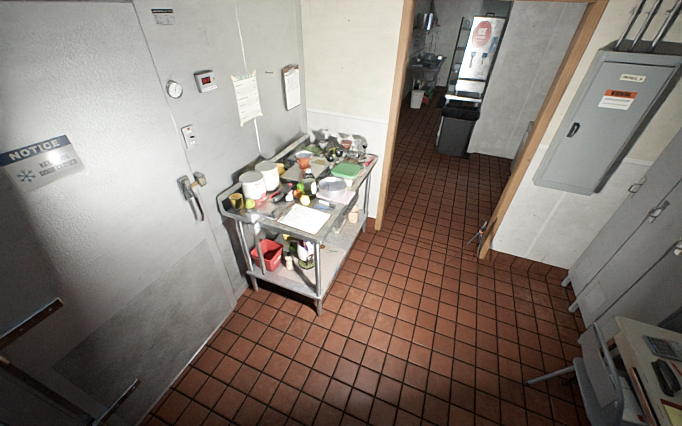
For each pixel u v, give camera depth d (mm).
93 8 974
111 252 1240
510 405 1768
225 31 1547
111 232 1219
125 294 1352
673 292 1444
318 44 2240
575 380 1900
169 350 1711
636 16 1529
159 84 1253
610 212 2124
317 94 2481
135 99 1175
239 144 1879
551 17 3571
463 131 4432
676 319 1424
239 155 1906
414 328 2173
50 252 1034
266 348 2013
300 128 2591
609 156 1830
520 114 4287
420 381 1866
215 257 1894
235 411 1699
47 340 1095
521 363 1982
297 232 1684
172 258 1560
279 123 2255
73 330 1175
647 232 1713
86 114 1031
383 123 2403
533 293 2473
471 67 4366
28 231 961
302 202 1871
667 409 1120
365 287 2471
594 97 1693
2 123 844
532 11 3605
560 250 2443
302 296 2376
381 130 2445
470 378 1890
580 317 2294
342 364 1939
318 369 1908
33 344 1056
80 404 1281
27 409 1116
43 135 936
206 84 1486
